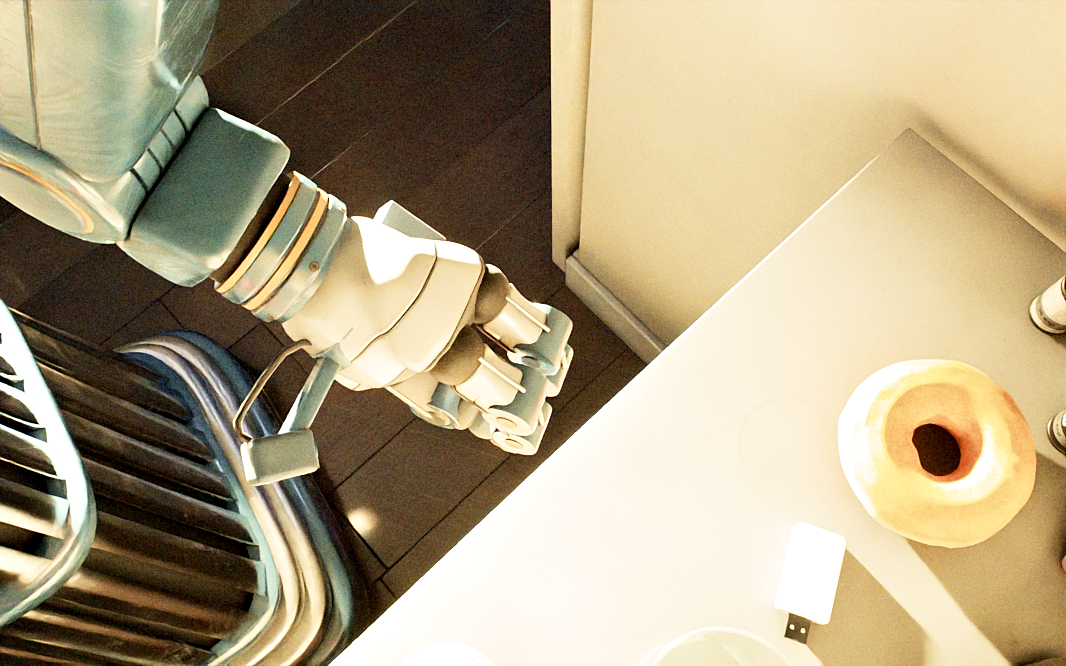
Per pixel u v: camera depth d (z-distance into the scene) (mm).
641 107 949
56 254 1584
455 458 1445
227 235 373
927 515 517
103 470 871
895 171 623
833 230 611
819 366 583
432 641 540
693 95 858
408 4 1718
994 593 536
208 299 1547
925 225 610
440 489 1430
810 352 586
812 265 604
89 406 926
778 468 563
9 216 1611
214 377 1311
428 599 547
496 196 1587
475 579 550
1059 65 535
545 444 1446
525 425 410
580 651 535
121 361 1122
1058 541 544
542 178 1594
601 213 1229
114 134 300
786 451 566
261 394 1416
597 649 535
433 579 551
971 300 592
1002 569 540
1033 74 554
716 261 1058
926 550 545
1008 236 605
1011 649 526
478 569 551
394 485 1435
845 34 653
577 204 1339
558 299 1522
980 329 586
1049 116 566
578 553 552
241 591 1144
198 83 380
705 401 578
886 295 596
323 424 1471
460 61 1675
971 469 529
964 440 542
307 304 397
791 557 537
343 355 405
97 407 944
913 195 617
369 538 1411
